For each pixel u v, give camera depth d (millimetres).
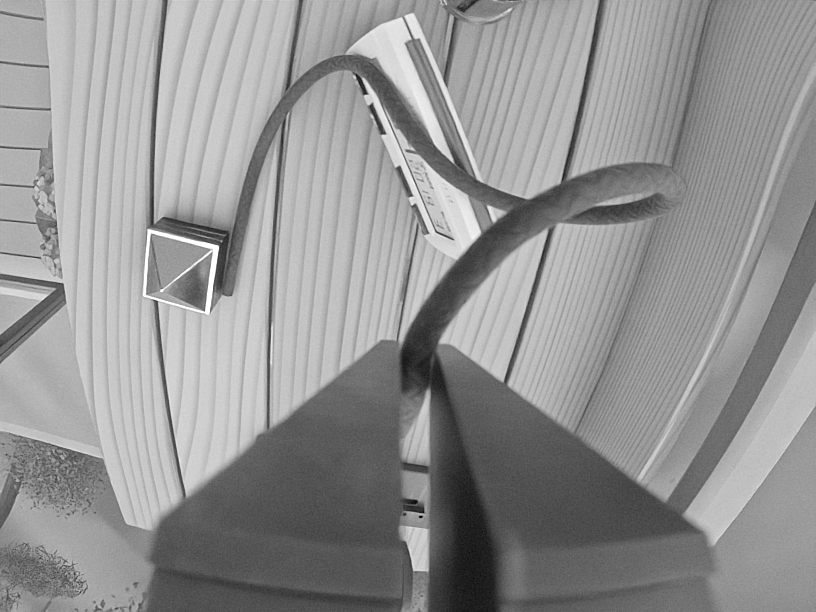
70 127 261
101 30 235
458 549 62
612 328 345
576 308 336
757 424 210
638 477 284
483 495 52
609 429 334
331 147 281
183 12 236
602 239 313
